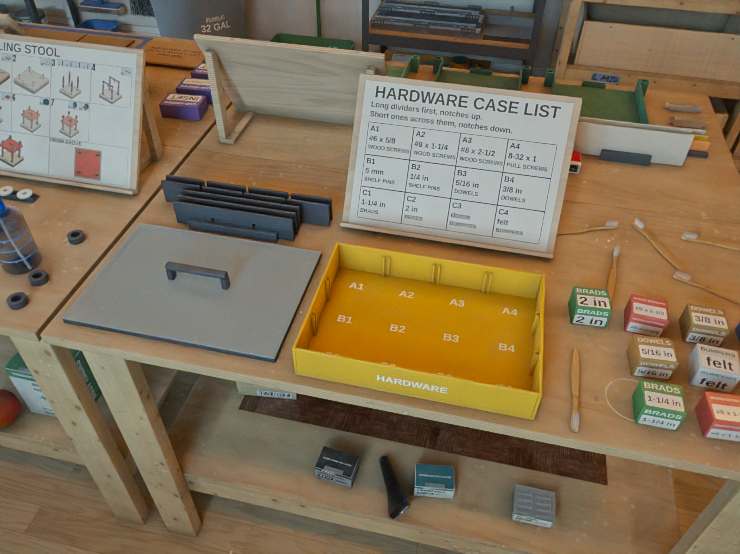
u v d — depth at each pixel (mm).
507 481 1522
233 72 1518
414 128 1263
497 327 1116
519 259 1263
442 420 996
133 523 1720
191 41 2068
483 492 1500
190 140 1595
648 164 1527
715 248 1296
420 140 1265
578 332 1116
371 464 1552
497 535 1422
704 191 1451
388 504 1452
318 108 1607
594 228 1332
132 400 1262
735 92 2803
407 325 1117
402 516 1453
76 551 1661
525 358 1063
